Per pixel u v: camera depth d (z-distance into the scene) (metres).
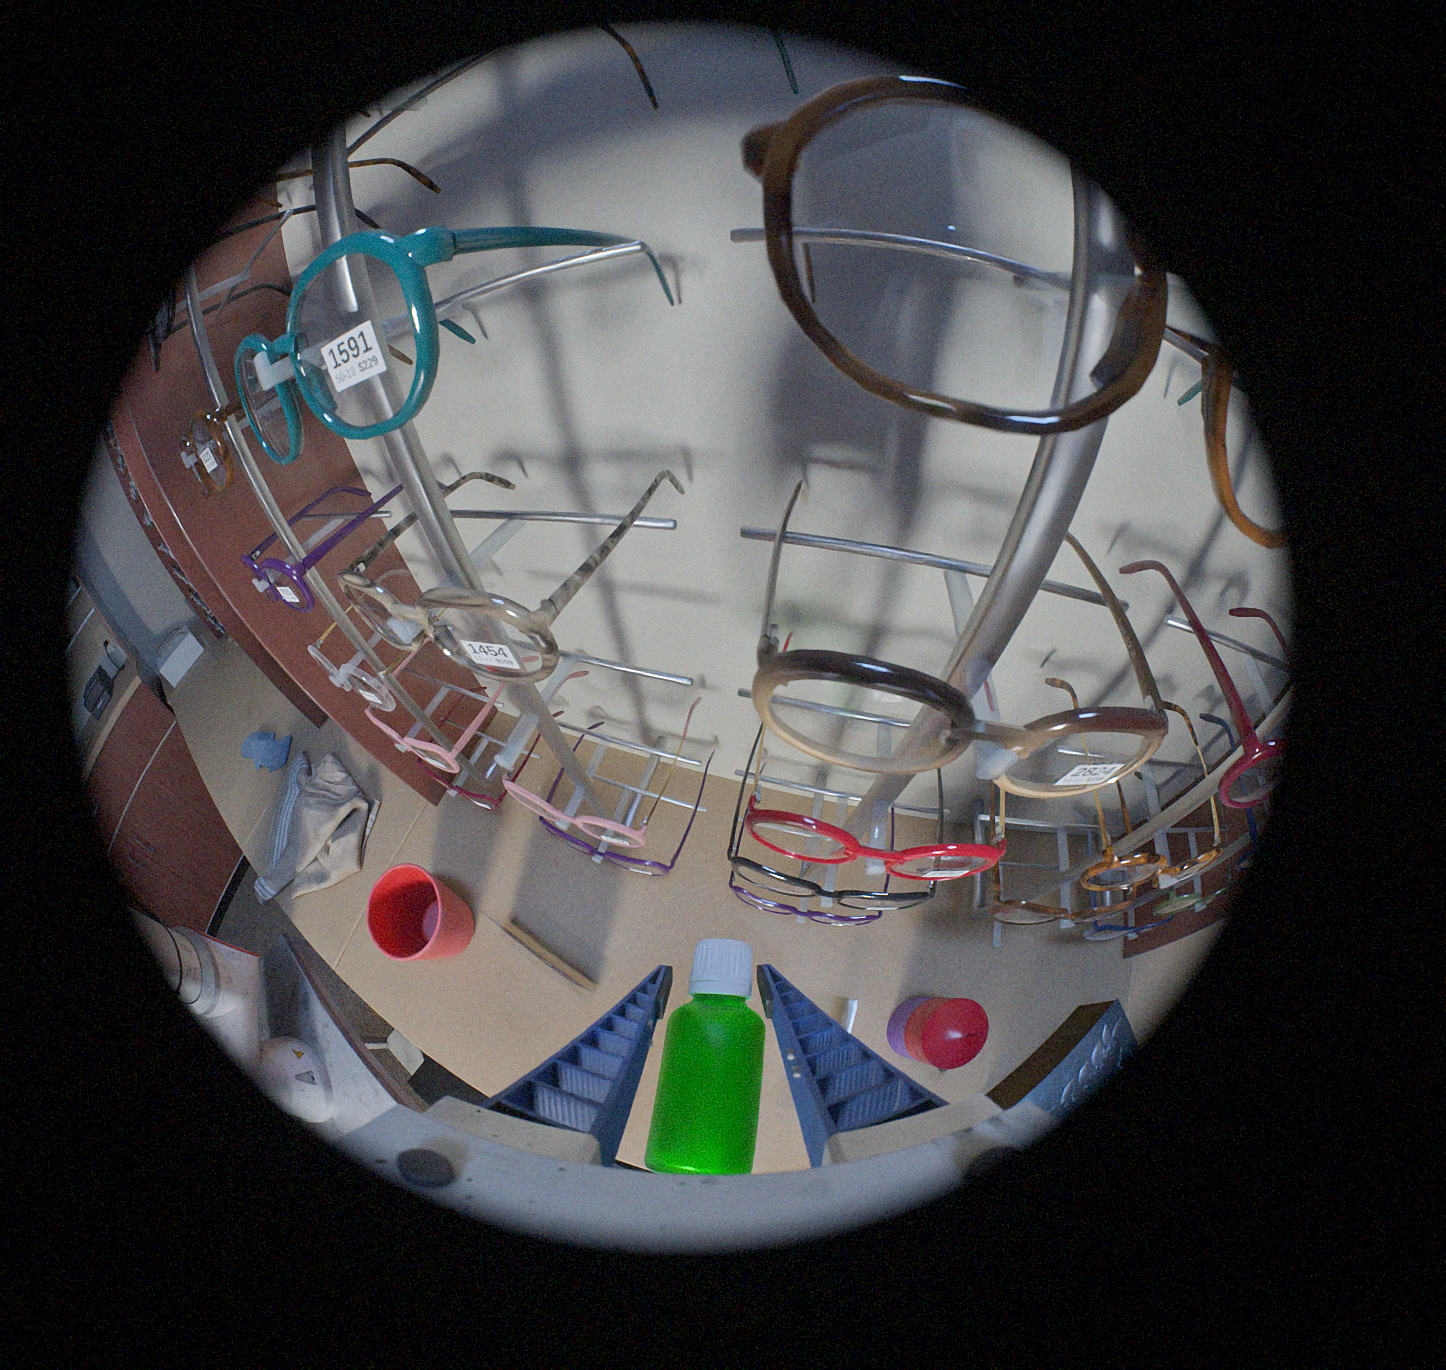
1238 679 0.139
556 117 0.094
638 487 0.252
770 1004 0.093
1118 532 0.150
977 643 0.096
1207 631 0.086
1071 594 0.112
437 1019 0.299
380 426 0.075
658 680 0.398
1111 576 0.168
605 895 0.414
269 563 0.169
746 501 0.235
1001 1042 0.222
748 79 0.068
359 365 0.063
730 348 0.174
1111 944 0.244
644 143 0.104
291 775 0.510
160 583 0.841
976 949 0.309
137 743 0.568
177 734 0.743
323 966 0.808
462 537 0.343
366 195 0.123
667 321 0.173
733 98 0.078
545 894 0.416
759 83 0.069
